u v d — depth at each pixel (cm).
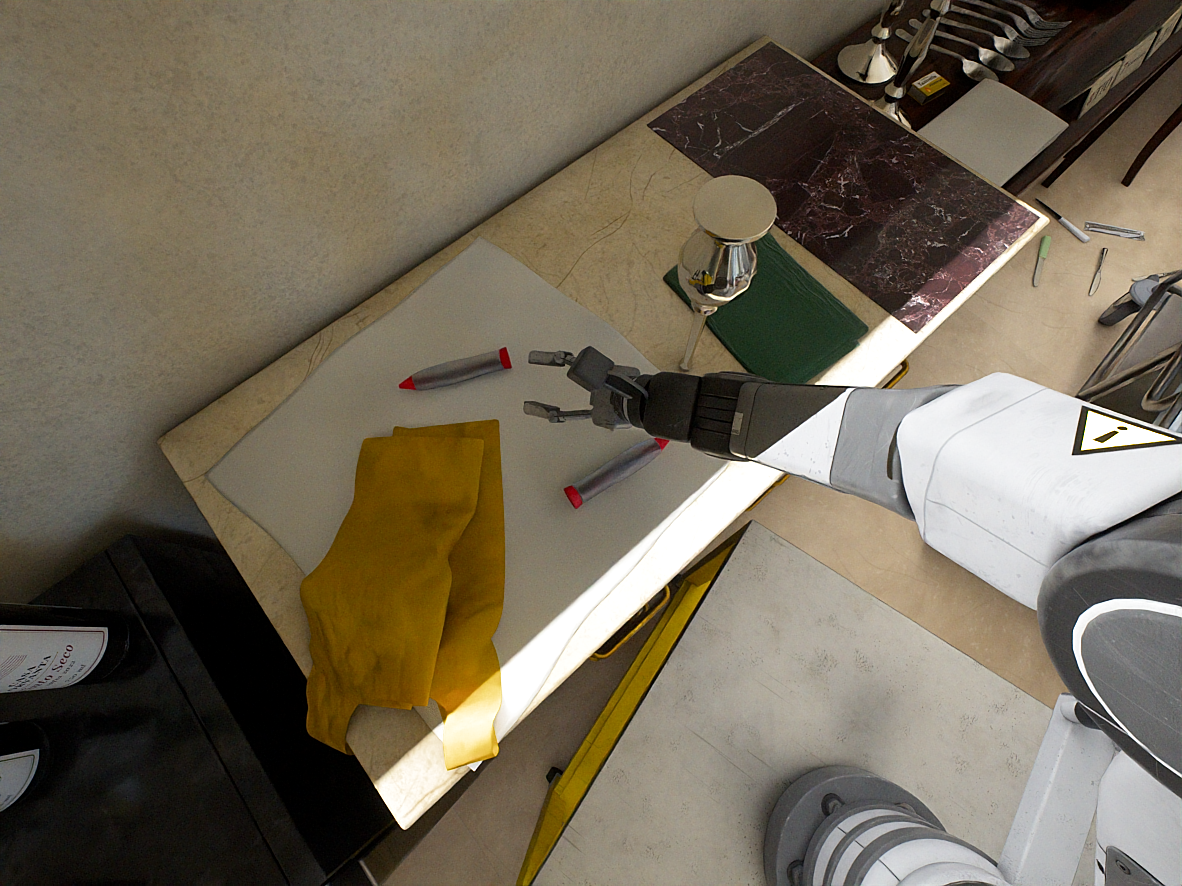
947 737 62.8
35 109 33.9
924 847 44.0
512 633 49.1
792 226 65.0
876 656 66.0
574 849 59.5
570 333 60.3
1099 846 18.1
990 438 17.1
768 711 64.0
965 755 62.1
